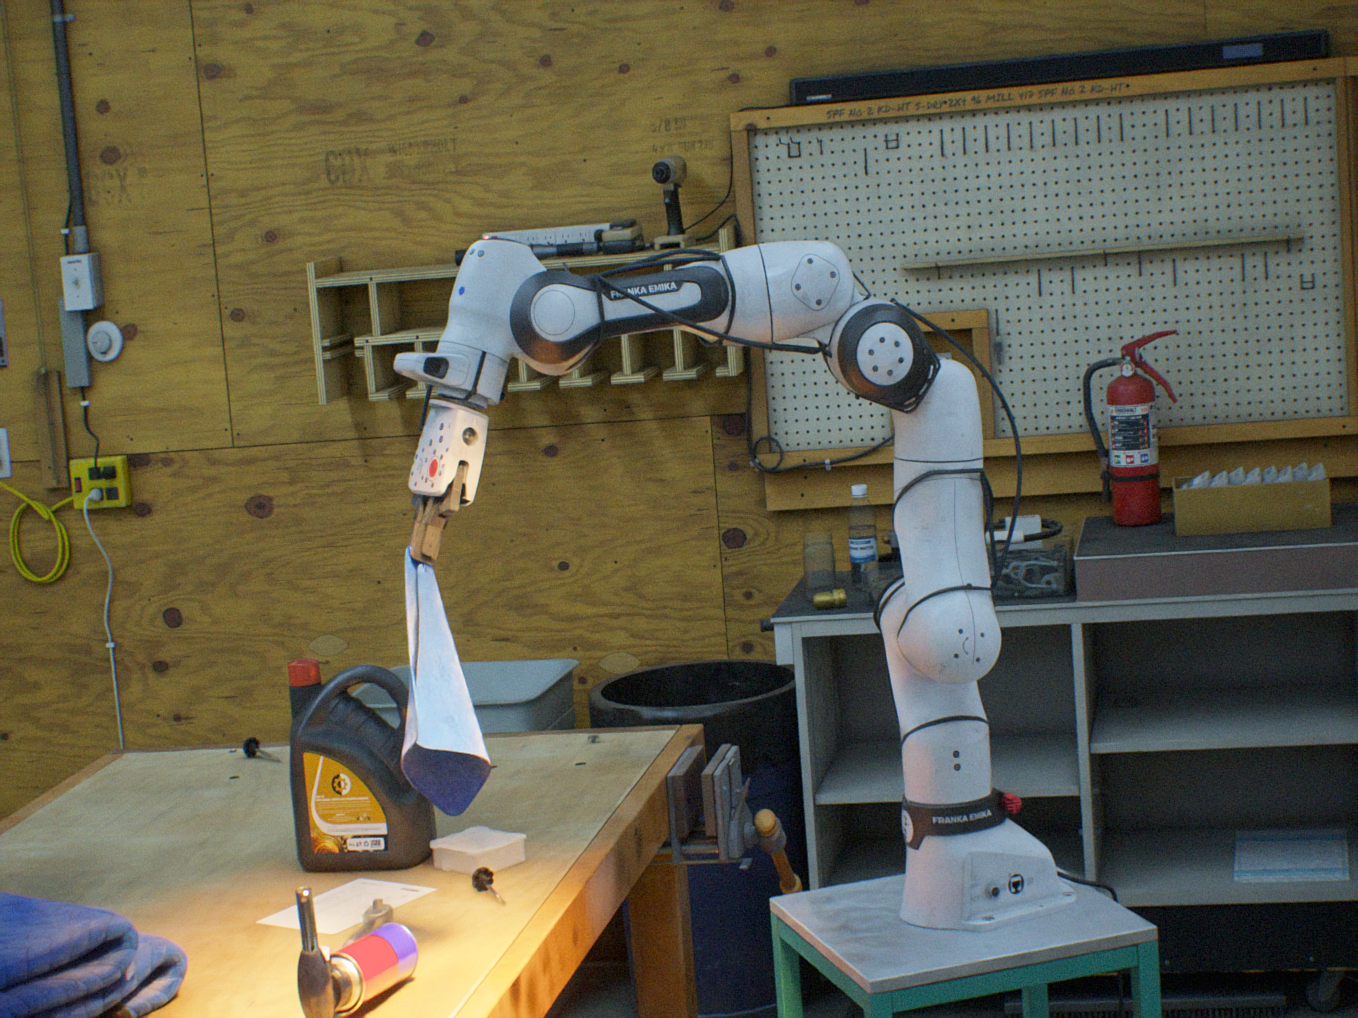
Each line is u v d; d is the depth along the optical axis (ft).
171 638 22.059
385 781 12.476
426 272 20.494
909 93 19.955
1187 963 18.918
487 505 21.354
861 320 10.430
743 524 20.961
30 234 21.790
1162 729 19.061
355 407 21.453
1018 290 20.040
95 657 22.219
